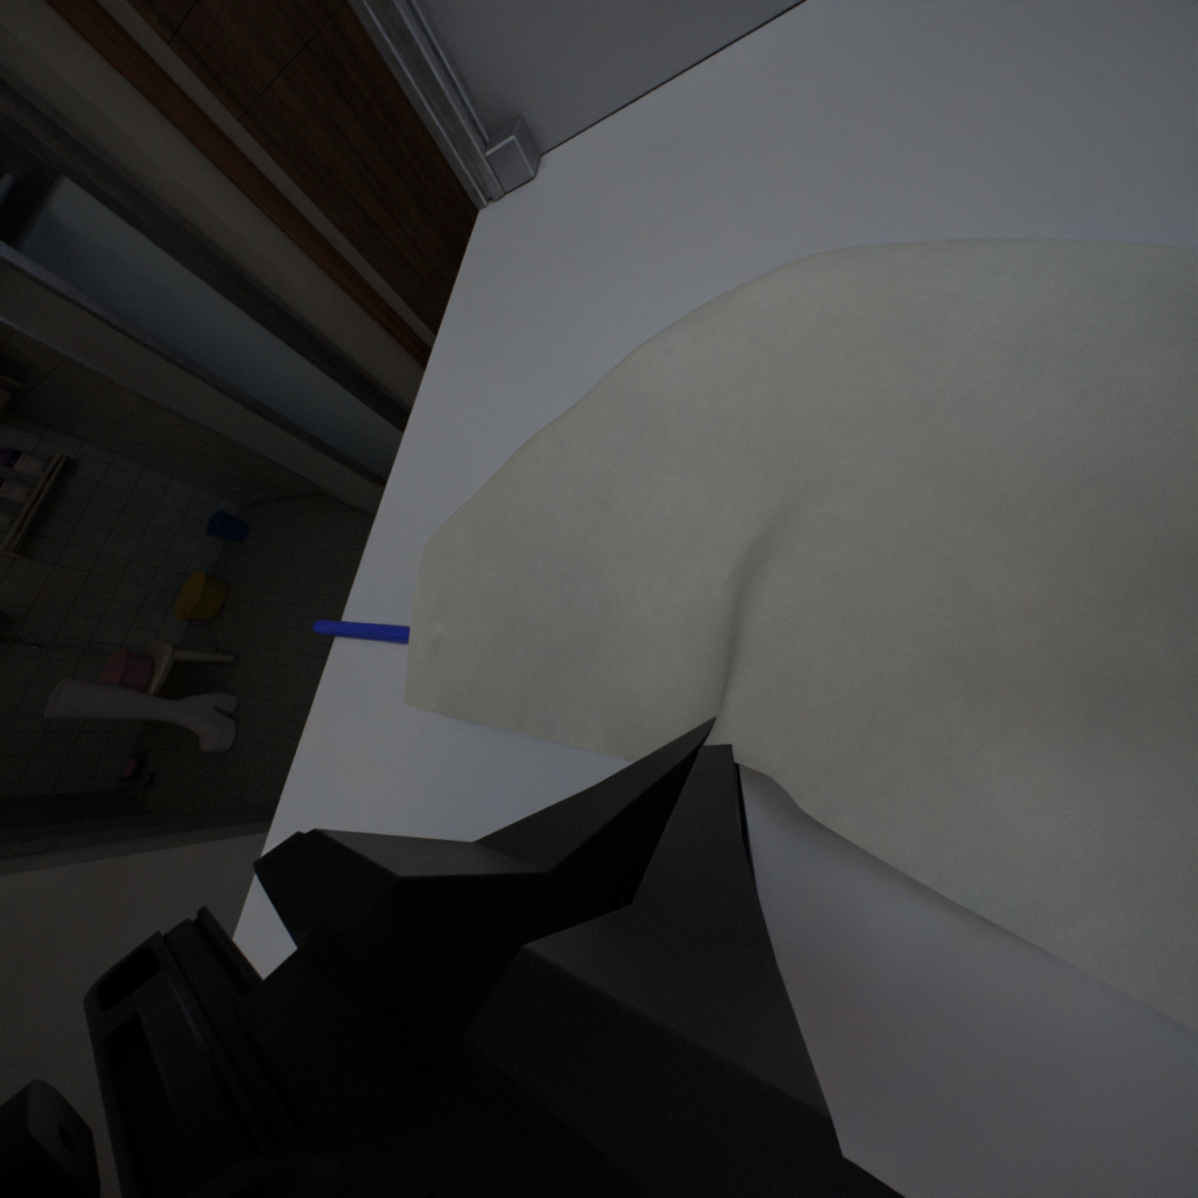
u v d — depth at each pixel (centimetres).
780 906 11.6
